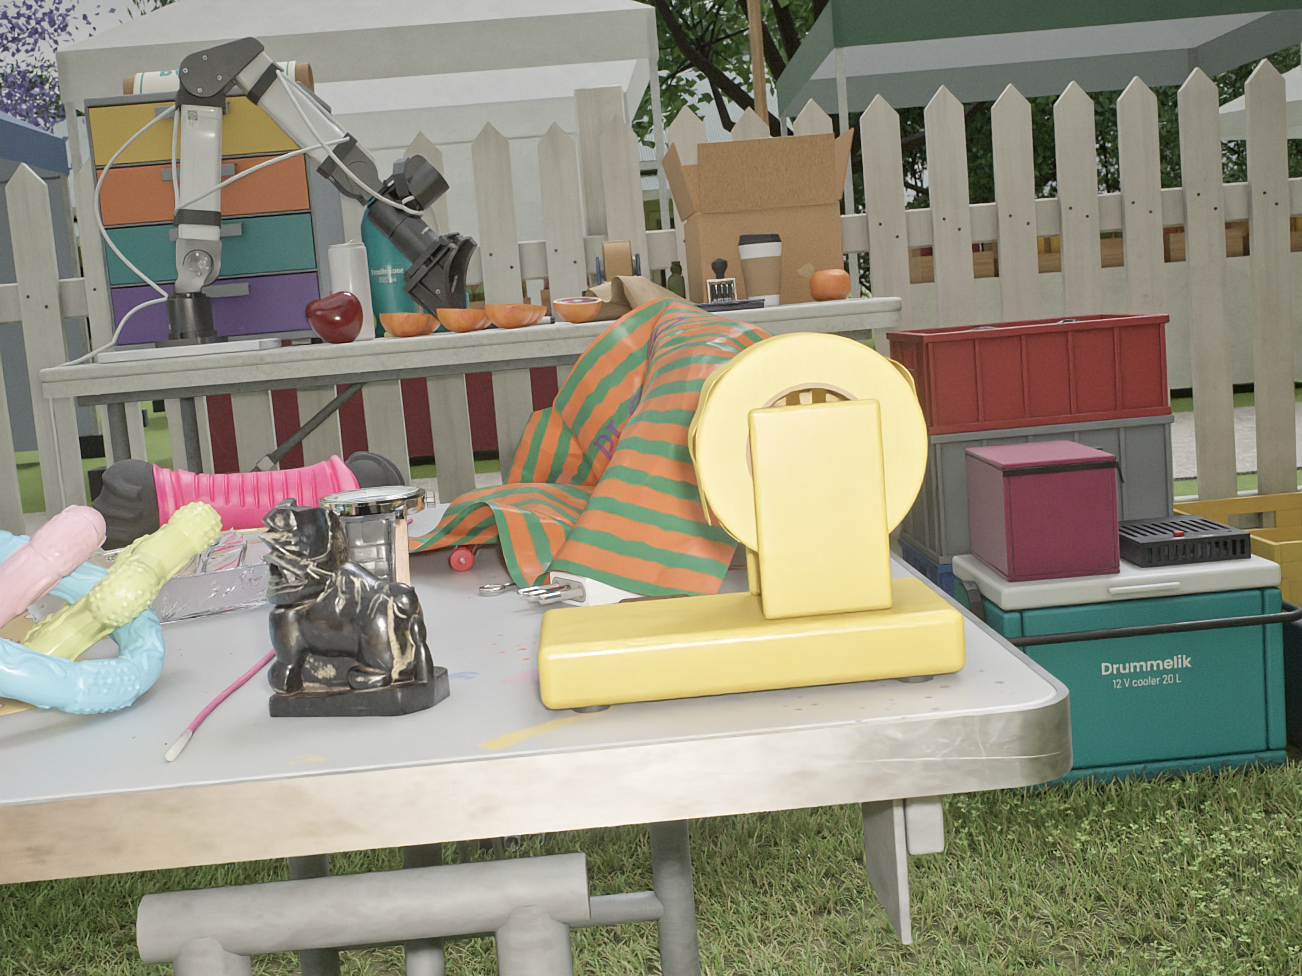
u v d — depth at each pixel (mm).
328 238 2445
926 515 2532
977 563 2311
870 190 2745
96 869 418
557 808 422
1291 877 1758
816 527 459
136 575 526
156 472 862
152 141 2306
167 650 603
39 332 2710
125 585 523
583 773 421
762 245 2225
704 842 2059
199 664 572
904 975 1612
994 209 2777
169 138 2306
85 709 495
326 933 490
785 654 454
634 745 422
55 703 489
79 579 552
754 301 2121
